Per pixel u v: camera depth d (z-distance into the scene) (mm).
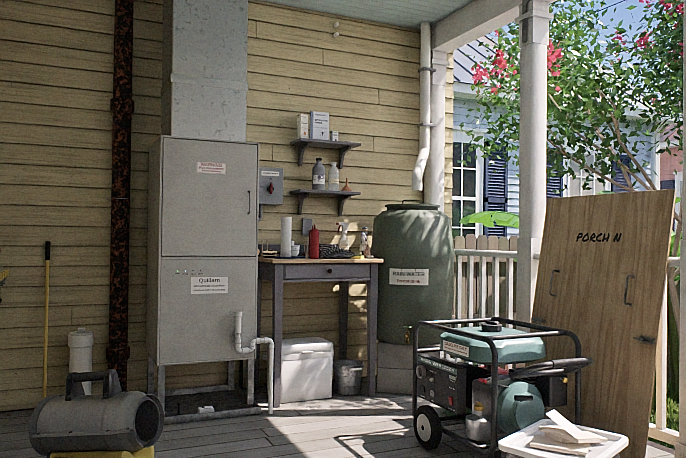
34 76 3373
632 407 2631
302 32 4055
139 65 3611
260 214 3860
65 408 2321
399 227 3731
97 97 3513
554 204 3284
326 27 4124
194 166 3204
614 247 2871
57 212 3420
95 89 3502
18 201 3333
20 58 3342
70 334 3277
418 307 3688
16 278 3329
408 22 4287
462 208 9249
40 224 3378
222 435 2944
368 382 3704
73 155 3456
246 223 3321
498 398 2595
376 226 3878
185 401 3522
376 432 3020
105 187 3521
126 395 2283
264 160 3940
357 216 4222
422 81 4273
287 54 4004
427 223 3719
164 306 3136
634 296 2722
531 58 3403
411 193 4403
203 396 3637
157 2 3652
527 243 3403
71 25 3452
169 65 3296
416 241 3698
